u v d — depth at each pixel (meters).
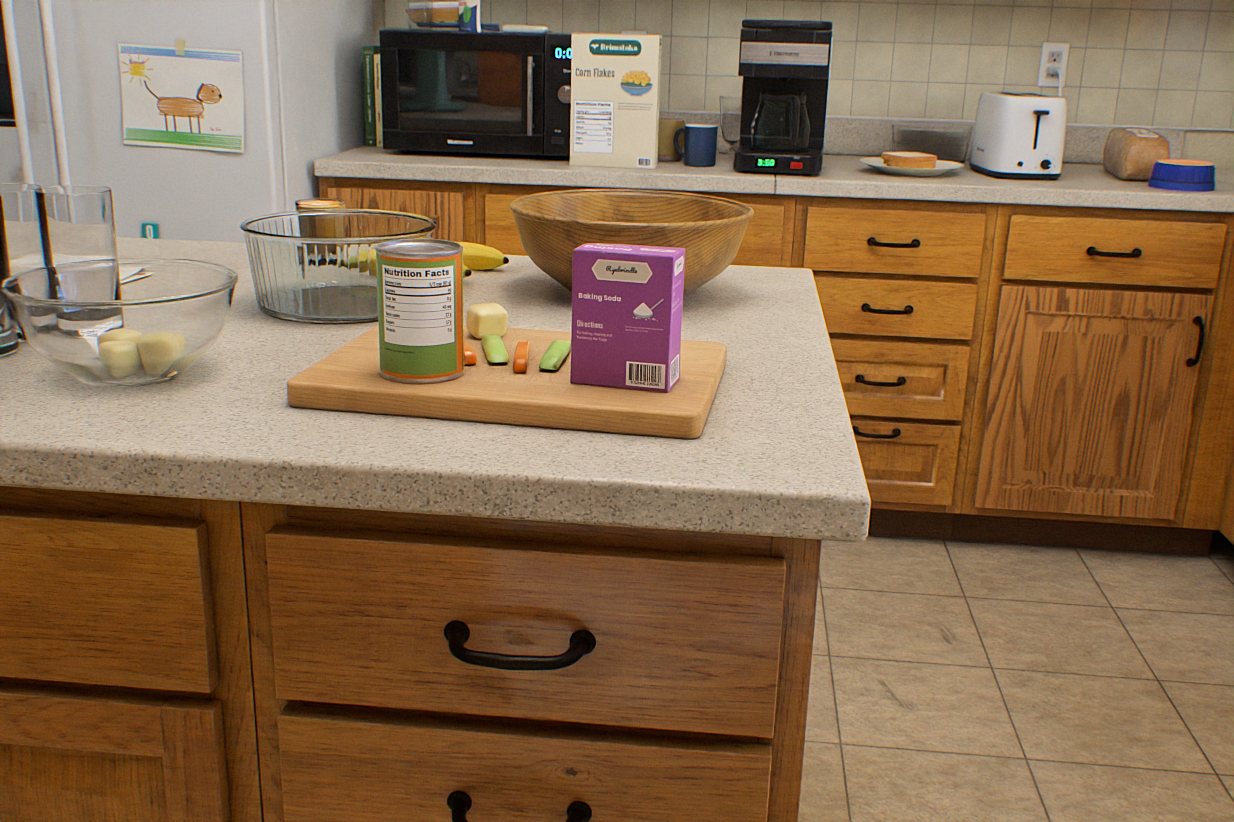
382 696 0.984
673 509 0.899
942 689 2.412
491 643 0.959
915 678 2.450
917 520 3.120
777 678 0.944
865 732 2.256
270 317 1.358
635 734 0.989
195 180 2.737
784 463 0.943
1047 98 2.839
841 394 1.130
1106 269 2.788
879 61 3.284
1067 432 2.914
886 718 2.304
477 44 2.937
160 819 1.054
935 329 2.871
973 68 3.264
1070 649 2.584
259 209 2.742
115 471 0.938
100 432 0.970
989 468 2.959
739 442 0.988
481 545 0.939
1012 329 2.852
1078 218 2.762
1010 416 2.916
